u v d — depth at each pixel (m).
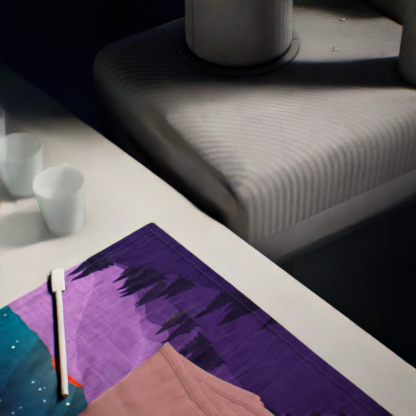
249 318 0.643
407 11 0.765
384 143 0.774
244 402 0.575
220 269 0.684
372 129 0.764
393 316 1.084
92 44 2.725
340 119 0.760
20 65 2.641
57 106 0.866
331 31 0.874
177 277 0.677
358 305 1.024
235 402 0.575
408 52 0.781
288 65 0.824
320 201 0.769
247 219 0.730
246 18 0.779
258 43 0.798
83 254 0.701
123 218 0.734
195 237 0.713
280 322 0.640
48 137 0.826
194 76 0.814
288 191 0.736
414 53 0.777
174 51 0.849
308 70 0.818
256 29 0.789
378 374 0.601
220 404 0.568
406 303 1.086
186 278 0.676
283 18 0.801
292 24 0.885
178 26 0.888
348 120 0.760
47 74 2.597
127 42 0.873
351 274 0.982
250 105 0.777
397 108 0.778
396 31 0.868
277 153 0.728
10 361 0.617
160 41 0.867
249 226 0.736
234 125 0.755
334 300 0.992
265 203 0.728
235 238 0.711
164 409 0.560
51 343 0.629
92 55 2.674
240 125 0.754
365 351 0.617
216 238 0.712
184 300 0.658
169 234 0.717
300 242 0.787
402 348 1.142
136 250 0.702
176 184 0.802
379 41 0.854
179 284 0.671
